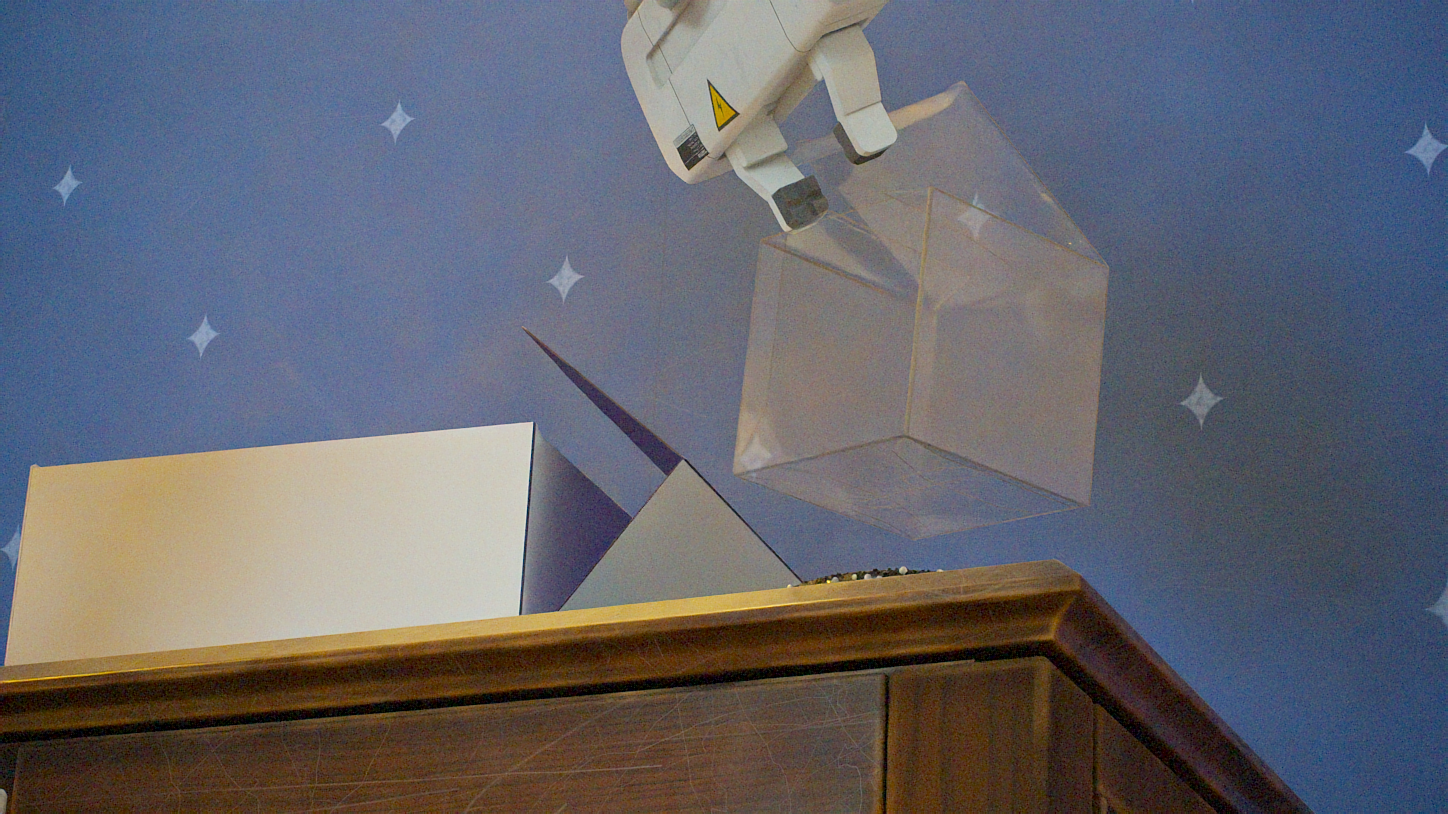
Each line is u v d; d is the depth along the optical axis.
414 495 1.229
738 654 1.067
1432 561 1.557
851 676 1.052
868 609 1.039
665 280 1.824
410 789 1.108
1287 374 1.632
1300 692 1.561
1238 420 1.634
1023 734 1.017
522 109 1.919
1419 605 1.551
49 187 2.069
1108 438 1.663
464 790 1.098
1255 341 1.647
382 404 1.877
